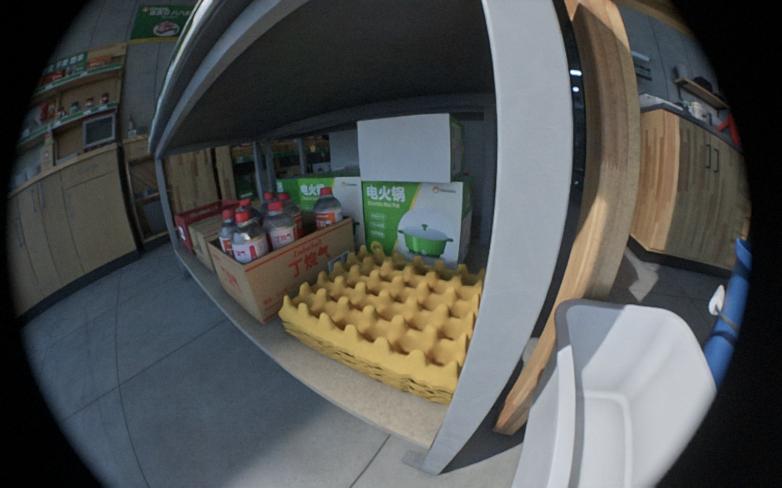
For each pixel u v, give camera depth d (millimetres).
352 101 629
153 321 518
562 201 65
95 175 610
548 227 71
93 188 612
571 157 59
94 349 276
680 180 370
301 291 367
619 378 109
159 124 346
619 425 74
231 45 141
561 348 104
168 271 884
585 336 135
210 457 196
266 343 332
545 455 63
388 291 342
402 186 503
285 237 408
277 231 397
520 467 87
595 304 130
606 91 92
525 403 221
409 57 307
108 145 668
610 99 93
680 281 389
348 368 292
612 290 544
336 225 516
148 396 257
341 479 216
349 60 311
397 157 440
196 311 614
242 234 340
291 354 314
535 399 138
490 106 547
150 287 721
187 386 335
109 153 676
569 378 82
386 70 372
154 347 413
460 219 452
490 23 54
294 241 422
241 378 401
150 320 518
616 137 102
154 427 193
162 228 1308
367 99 617
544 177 67
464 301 330
